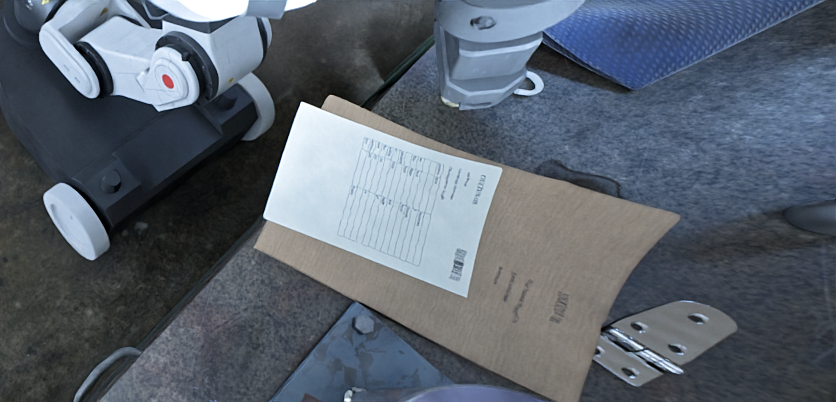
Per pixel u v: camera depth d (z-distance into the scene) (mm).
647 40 684
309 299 621
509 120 684
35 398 1433
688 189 658
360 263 628
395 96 695
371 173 660
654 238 624
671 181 660
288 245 635
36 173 1615
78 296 1510
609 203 630
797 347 614
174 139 1435
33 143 1512
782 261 636
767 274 632
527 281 623
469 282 622
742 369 607
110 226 1393
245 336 610
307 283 627
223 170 1616
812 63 695
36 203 1588
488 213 643
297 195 652
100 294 1511
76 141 1458
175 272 1529
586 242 629
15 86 1506
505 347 602
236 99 1417
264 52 1053
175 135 1438
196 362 602
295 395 582
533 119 684
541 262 628
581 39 691
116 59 1277
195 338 609
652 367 602
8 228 1566
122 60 1258
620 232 628
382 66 1715
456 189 652
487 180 650
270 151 1633
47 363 1458
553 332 607
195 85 1027
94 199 1373
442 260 630
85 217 1368
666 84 694
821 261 637
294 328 612
